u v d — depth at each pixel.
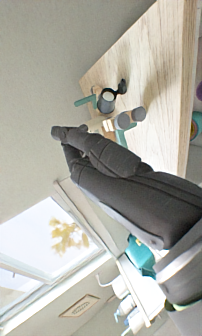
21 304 0.944
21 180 0.449
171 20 0.103
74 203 0.596
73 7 0.315
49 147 0.447
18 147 0.400
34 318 0.937
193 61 0.127
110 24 0.369
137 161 0.062
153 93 0.162
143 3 0.382
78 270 1.059
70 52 0.356
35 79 0.346
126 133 0.285
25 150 0.414
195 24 0.103
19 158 0.415
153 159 0.241
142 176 0.057
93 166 0.073
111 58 0.198
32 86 0.350
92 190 0.070
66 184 0.531
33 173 0.459
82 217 0.632
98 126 0.299
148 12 0.115
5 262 0.690
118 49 0.175
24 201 0.488
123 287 0.990
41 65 0.339
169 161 0.202
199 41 0.273
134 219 0.053
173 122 0.158
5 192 0.440
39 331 1.091
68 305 1.120
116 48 0.177
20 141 0.396
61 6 0.304
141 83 0.171
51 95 0.382
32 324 0.967
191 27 0.103
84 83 0.350
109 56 0.199
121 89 0.203
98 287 1.259
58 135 0.096
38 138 0.417
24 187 0.465
